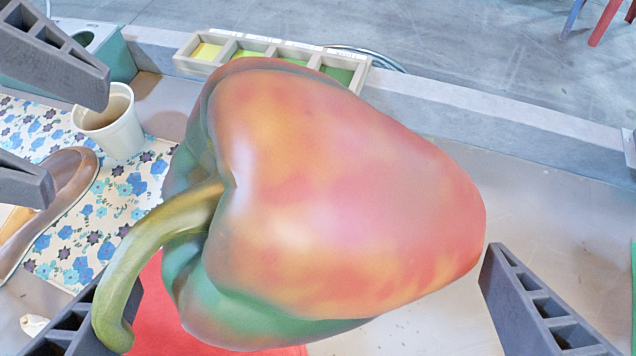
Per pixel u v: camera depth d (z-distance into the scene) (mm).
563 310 85
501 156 549
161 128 606
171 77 670
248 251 67
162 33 630
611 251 460
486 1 1973
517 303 92
